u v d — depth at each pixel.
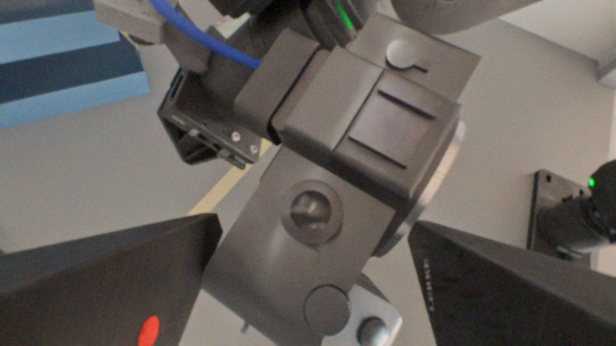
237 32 0.174
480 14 0.125
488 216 0.377
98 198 0.341
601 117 0.489
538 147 0.443
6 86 0.405
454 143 0.090
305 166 0.089
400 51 0.094
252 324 0.086
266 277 0.083
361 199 0.085
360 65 0.083
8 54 0.307
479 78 0.509
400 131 0.077
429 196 0.086
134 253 0.056
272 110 0.086
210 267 0.086
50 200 0.335
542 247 0.351
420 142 0.075
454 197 0.386
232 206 0.351
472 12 0.125
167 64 0.458
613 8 0.504
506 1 0.119
